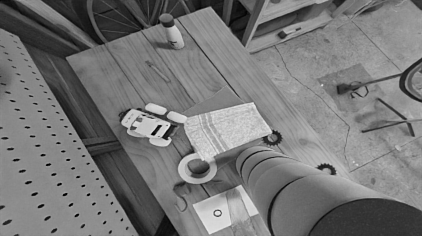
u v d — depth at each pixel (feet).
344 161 4.039
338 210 0.331
